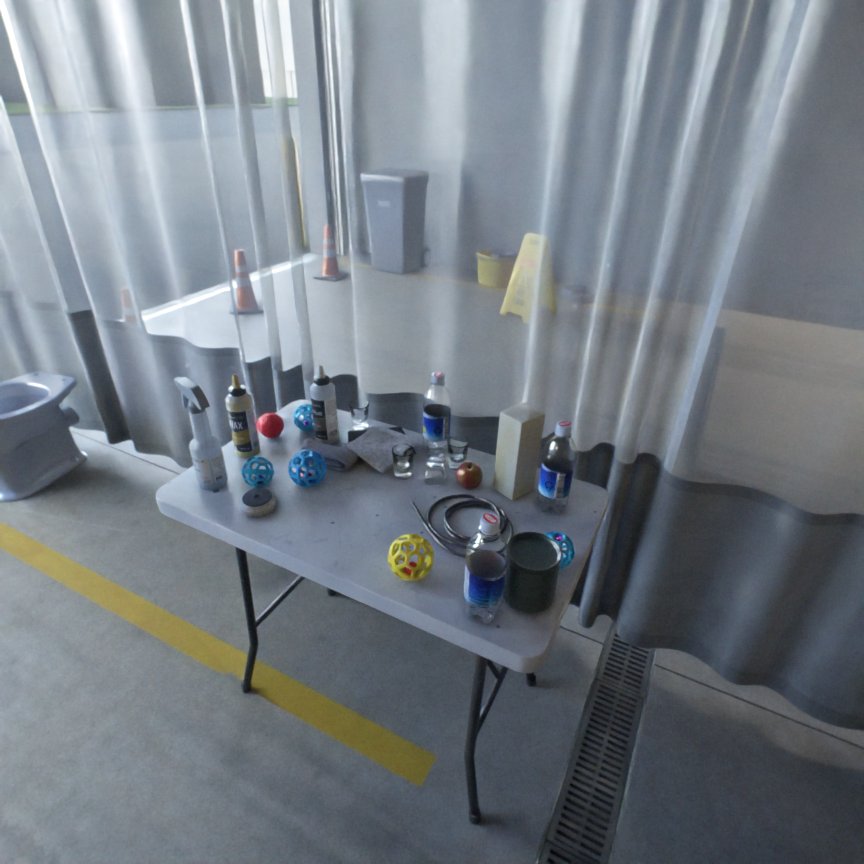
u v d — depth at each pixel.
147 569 2.125
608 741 1.607
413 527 1.242
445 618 1.033
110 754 1.543
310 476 1.316
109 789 1.468
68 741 1.571
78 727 1.606
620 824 1.419
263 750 1.560
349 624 1.926
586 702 1.698
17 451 2.425
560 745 1.586
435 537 1.206
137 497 2.486
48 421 2.449
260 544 1.192
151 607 1.973
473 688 1.234
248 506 1.251
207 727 1.612
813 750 1.586
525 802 1.458
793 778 1.521
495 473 1.341
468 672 1.777
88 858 1.337
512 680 1.756
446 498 1.322
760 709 1.688
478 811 1.405
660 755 1.567
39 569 2.115
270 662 1.795
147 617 1.936
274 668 1.777
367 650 1.839
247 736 1.592
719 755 1.570
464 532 1.231
